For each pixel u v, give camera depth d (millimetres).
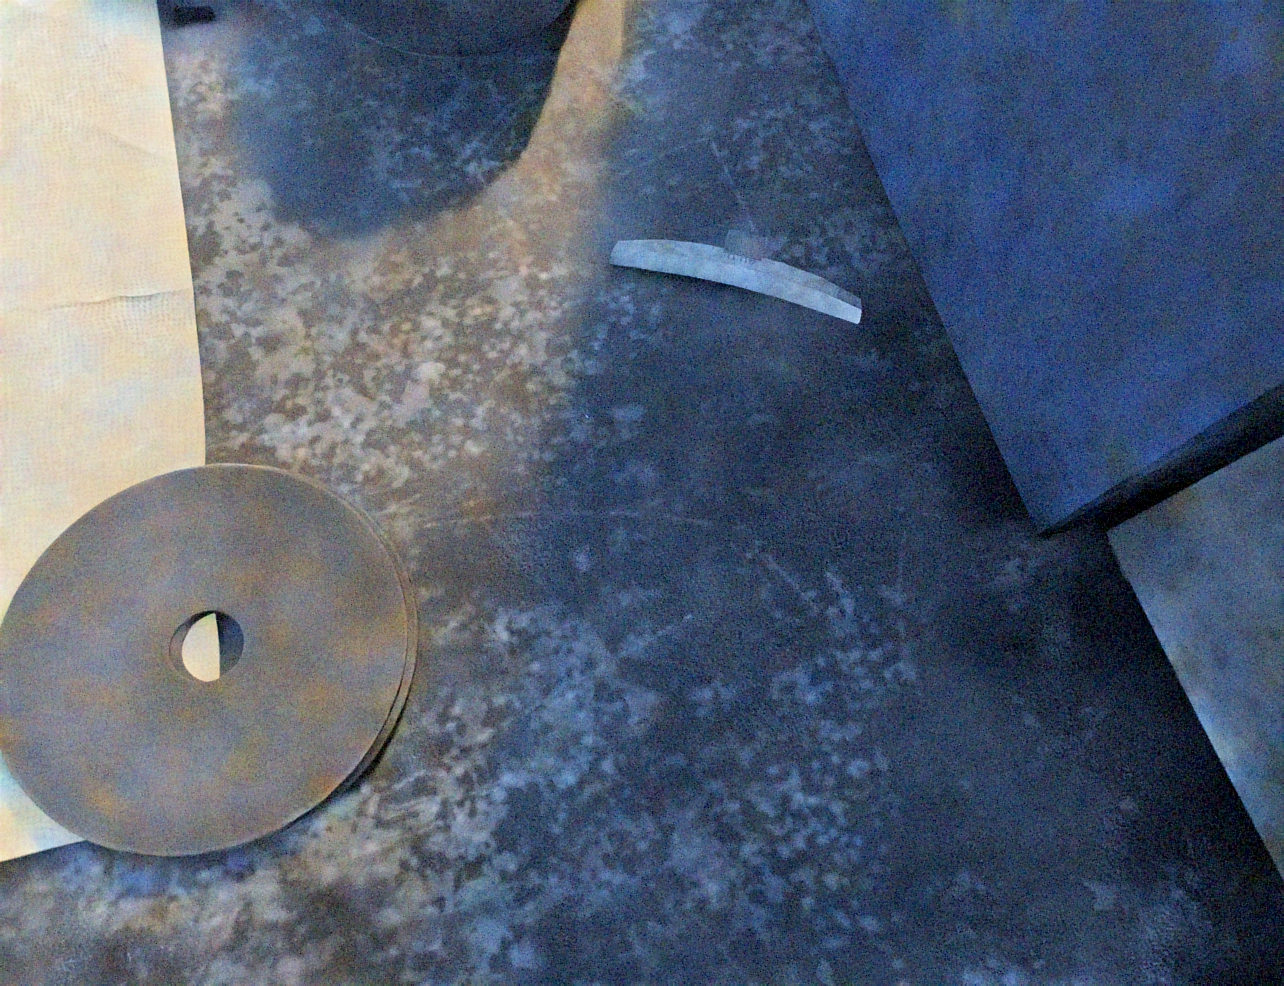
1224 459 282
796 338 353
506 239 364
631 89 384
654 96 383
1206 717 273
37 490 331
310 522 326
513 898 295
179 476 330
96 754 303
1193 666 272
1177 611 271
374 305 355
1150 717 314
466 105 381
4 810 301
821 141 378
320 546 323
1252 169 209
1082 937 295
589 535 330
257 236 362
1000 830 303
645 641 319
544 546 328
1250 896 299
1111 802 306
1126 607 325
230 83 382
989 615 323
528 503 333
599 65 387
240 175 370
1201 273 229
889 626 322
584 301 356
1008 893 298
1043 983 291
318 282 357
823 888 297
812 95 384
